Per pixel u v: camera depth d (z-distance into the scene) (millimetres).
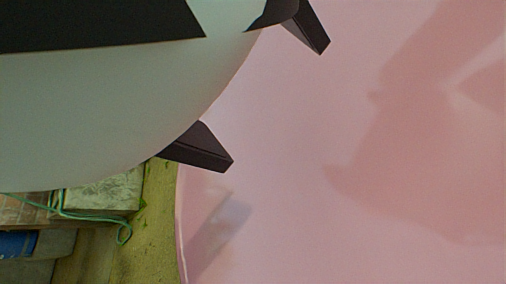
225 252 112
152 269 2188
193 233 131
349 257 75
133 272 2390
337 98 89
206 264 119
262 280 96
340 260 77
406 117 72
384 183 73
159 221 2288
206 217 127
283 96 107
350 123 84
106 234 2939
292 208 93
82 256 3224
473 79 64
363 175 77
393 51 79
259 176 108
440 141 66
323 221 83
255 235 103
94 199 2346
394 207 70
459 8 69
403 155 71
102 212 2459
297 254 88
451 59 68
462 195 61
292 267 88
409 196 68
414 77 73
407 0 79
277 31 117
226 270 110
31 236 3282
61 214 2210
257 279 97
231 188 119
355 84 85
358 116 82
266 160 107
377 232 71
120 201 2469
